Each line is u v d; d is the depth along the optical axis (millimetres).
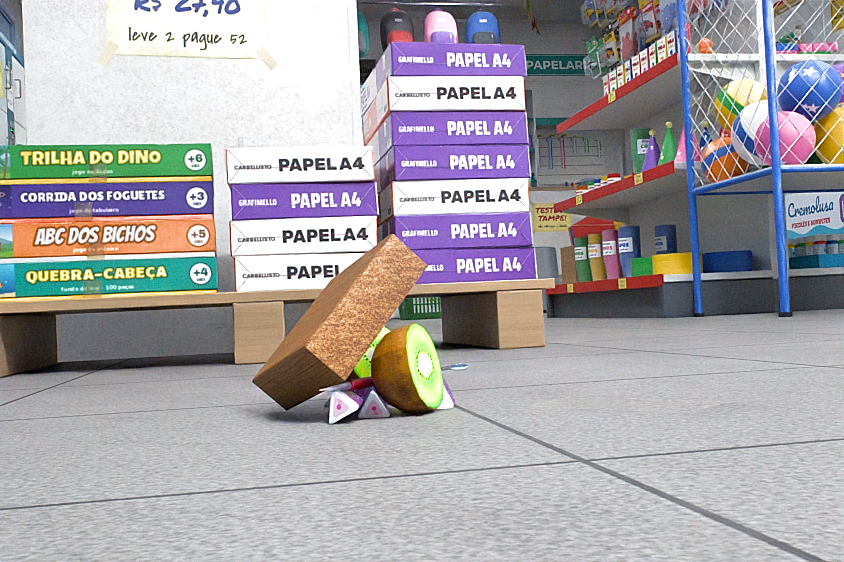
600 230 4067
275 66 1763
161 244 1317
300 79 1772
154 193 1318
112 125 1704
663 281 2753
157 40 1724
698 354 1005
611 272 3412
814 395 564
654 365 875
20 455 470
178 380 996
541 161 9184
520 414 540
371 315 565
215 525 290
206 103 1737
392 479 353
